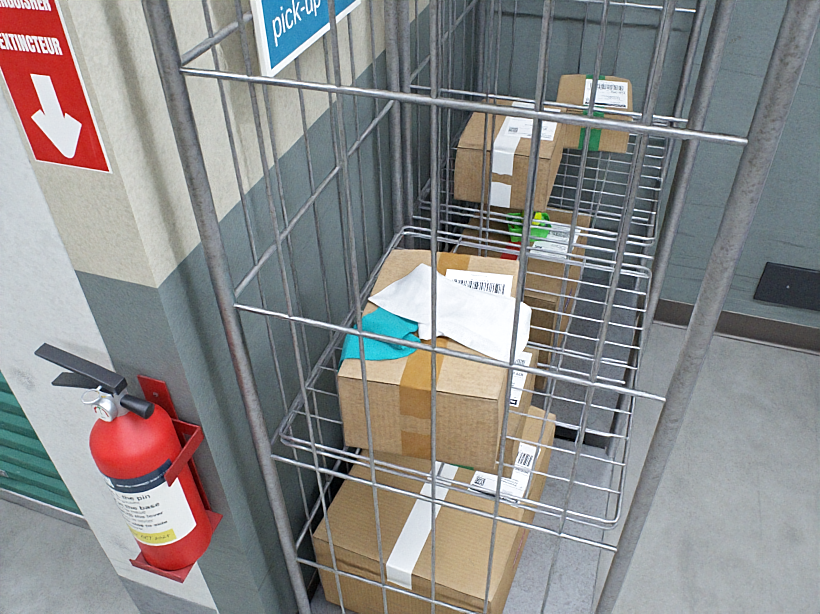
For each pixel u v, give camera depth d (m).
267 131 0.994
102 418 0.868
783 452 1.926
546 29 0.542
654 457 0.790
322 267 1.145
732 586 1.636
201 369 0.949
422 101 0.614
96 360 0.963
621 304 2.159
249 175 0.970
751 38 1.713
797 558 1.685
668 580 1.653
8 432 1.596
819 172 1.862
